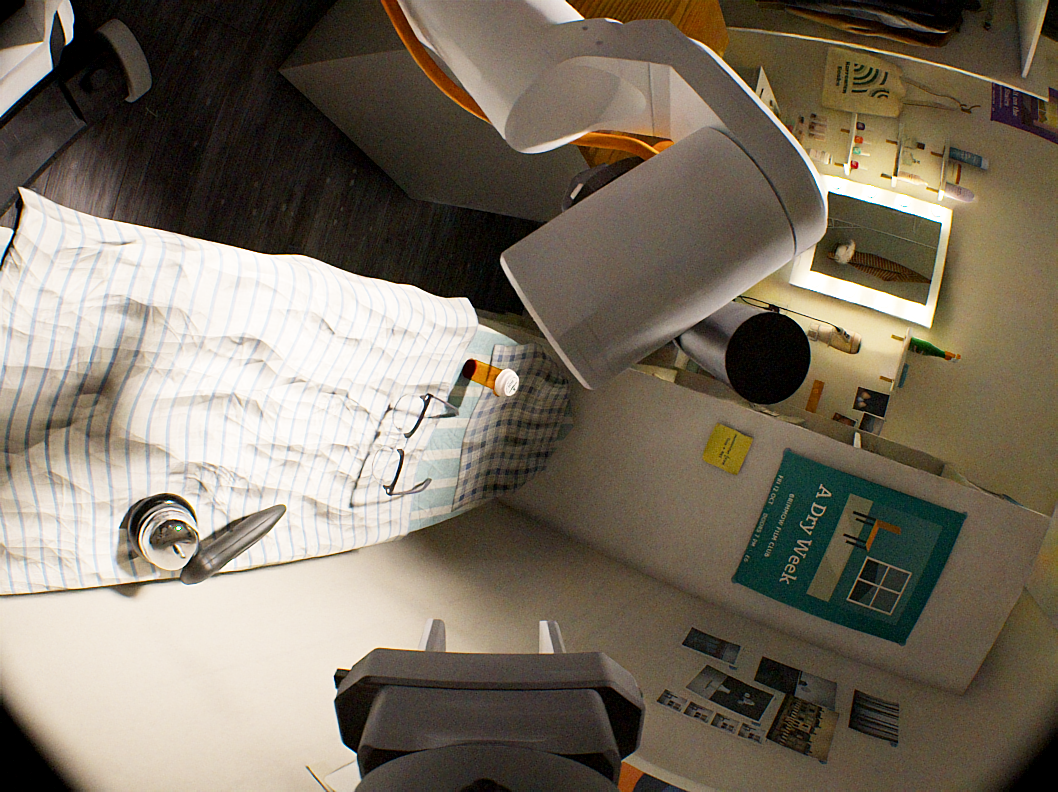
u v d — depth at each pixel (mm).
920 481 842
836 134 2116
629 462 1139
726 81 193
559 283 197
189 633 500
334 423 658
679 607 979
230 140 1188
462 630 730
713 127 204
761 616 966
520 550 1060
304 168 1398
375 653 199
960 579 772
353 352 653
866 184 2047
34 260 314
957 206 1831
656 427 1116
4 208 649
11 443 327
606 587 996
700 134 204
